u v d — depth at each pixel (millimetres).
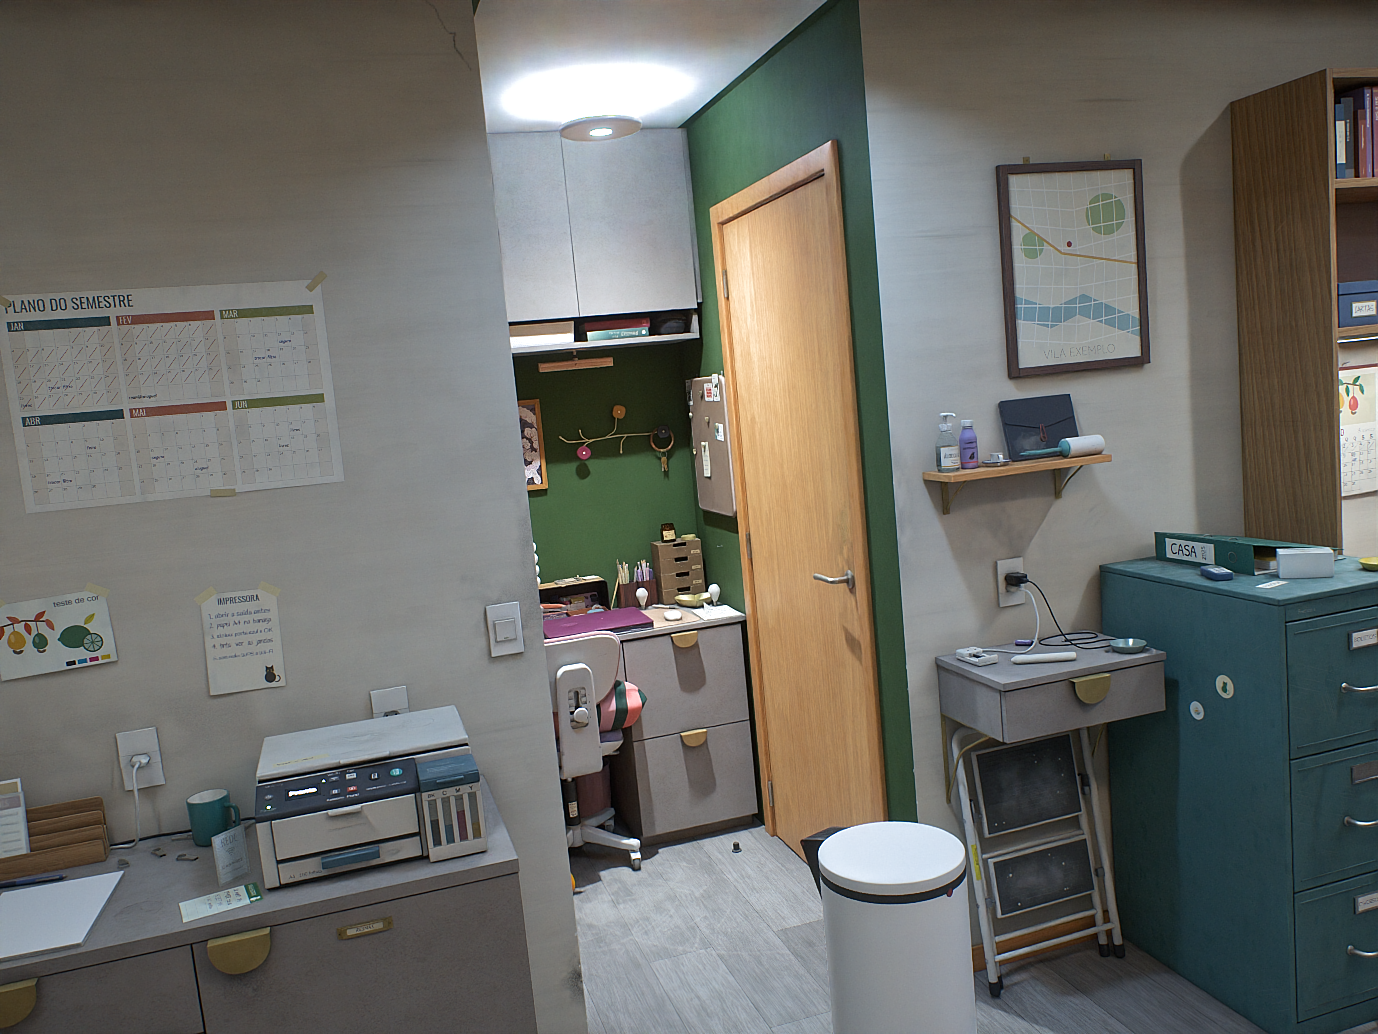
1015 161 2747
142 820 2279
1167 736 2740
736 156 3434
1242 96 2932
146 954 1835
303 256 2276
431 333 2365
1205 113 2902
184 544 2257
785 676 3608
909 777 2845
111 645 2229
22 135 2108
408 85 2307
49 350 2153
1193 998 2706
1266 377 2920
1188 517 3000
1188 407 2968
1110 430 2901
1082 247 2813
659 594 4231
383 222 2316
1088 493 2898
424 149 2328
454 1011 2000
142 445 2217
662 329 3918
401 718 2303
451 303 2372
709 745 3896
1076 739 2955
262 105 2228
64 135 2129
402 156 2316
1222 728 2558
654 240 3828
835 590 3143
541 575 4149
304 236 2273
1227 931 2627
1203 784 2641
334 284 2298
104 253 2167
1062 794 2891
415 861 2038
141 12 2149
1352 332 2733
